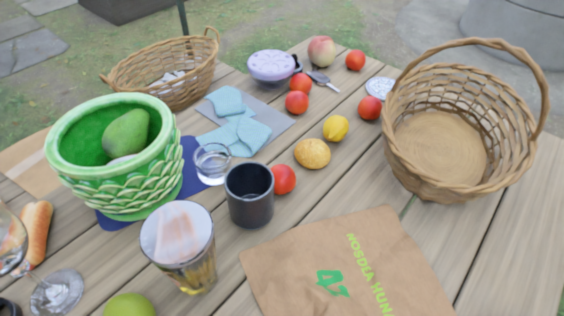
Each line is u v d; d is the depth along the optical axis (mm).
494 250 518
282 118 726
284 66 752
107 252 503
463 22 2644
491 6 2298
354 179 615
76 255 498
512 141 595
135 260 495
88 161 548
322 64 854
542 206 579
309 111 751
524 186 611
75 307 445
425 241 528
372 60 913
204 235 362
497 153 670
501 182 474
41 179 967
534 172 636
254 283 471
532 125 568
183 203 385
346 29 2650
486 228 549
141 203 500
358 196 588
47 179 968
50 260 491
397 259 494
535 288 475
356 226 542
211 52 1276
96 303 450
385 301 457
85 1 2764
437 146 669
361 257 504
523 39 2214
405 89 675
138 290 464
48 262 489
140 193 470
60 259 493
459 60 2350
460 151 659
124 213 510
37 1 2967
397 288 467
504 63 2342
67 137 499
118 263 491
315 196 586
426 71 702
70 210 554
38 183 956
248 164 514
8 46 2385
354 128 714
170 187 533
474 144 673
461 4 3086
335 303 422
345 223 545
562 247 523
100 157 573
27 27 2597
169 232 363
